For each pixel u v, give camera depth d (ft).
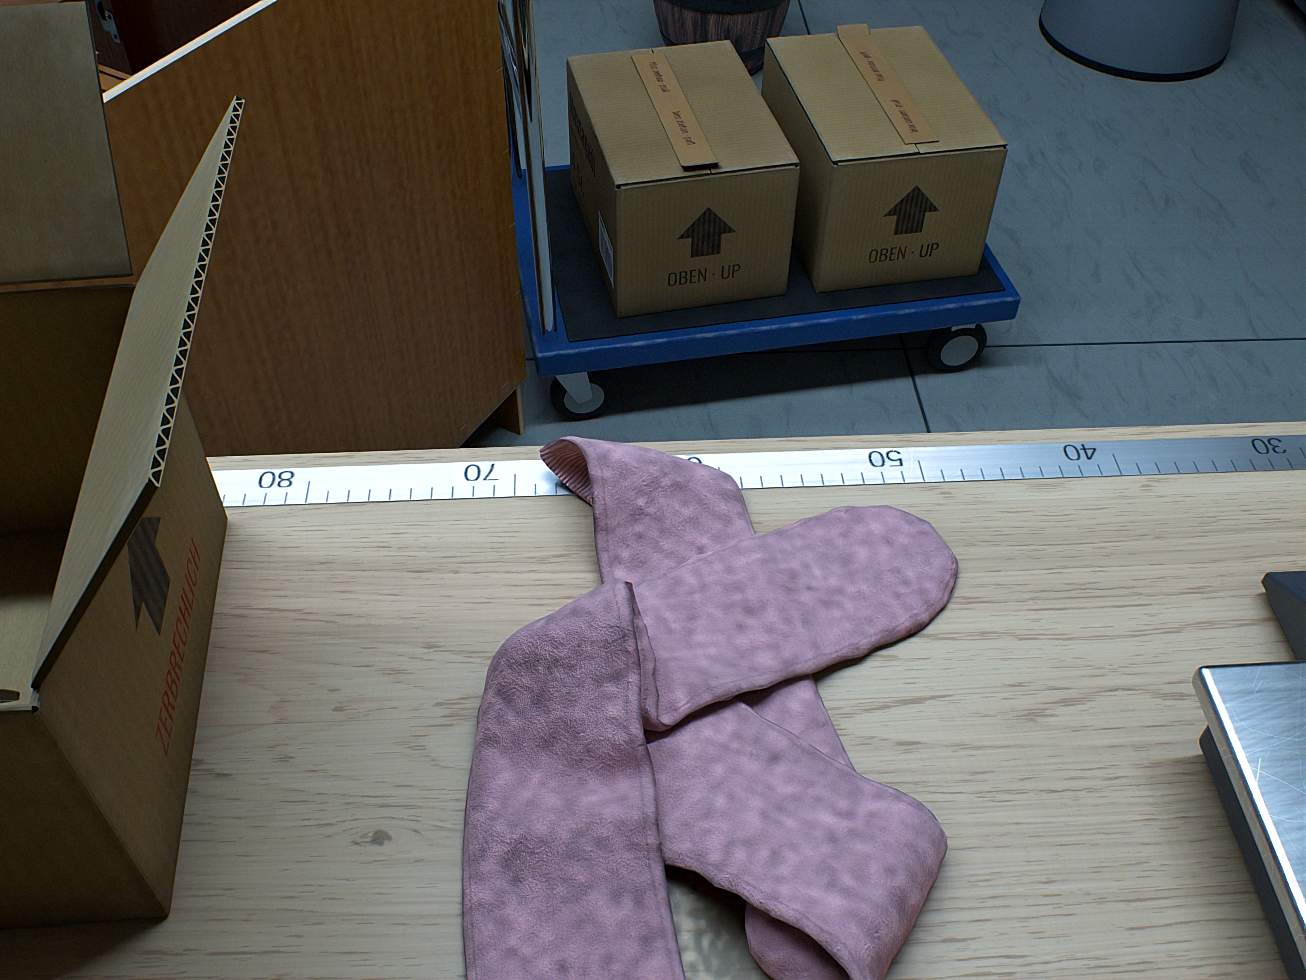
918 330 6.211
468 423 5.654
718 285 6.004
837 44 6.348
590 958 1.459
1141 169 7.969
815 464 2.037
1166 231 7.513
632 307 5.979
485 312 5.406
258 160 3.834
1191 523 1.963
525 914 1.497
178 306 1.183
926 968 1.478
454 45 4.478
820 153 5.771
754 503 1.980
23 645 1.755
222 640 1.787
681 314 6.041
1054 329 6.869
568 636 1.626
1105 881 1.554
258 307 4.100
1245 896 1.541
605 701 1.601
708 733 1.641
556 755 1.616
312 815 1.603
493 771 1.612
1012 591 1.866
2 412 1.718
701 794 1.575
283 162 3.936
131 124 3.351
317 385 4.549
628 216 5.590
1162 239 7.457
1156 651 1.795
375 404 4.931
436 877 1.548
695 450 2.057
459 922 1.510
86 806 1.297
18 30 1.463
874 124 5.831
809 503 1.981
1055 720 1.714
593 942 1.471
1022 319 6.922
